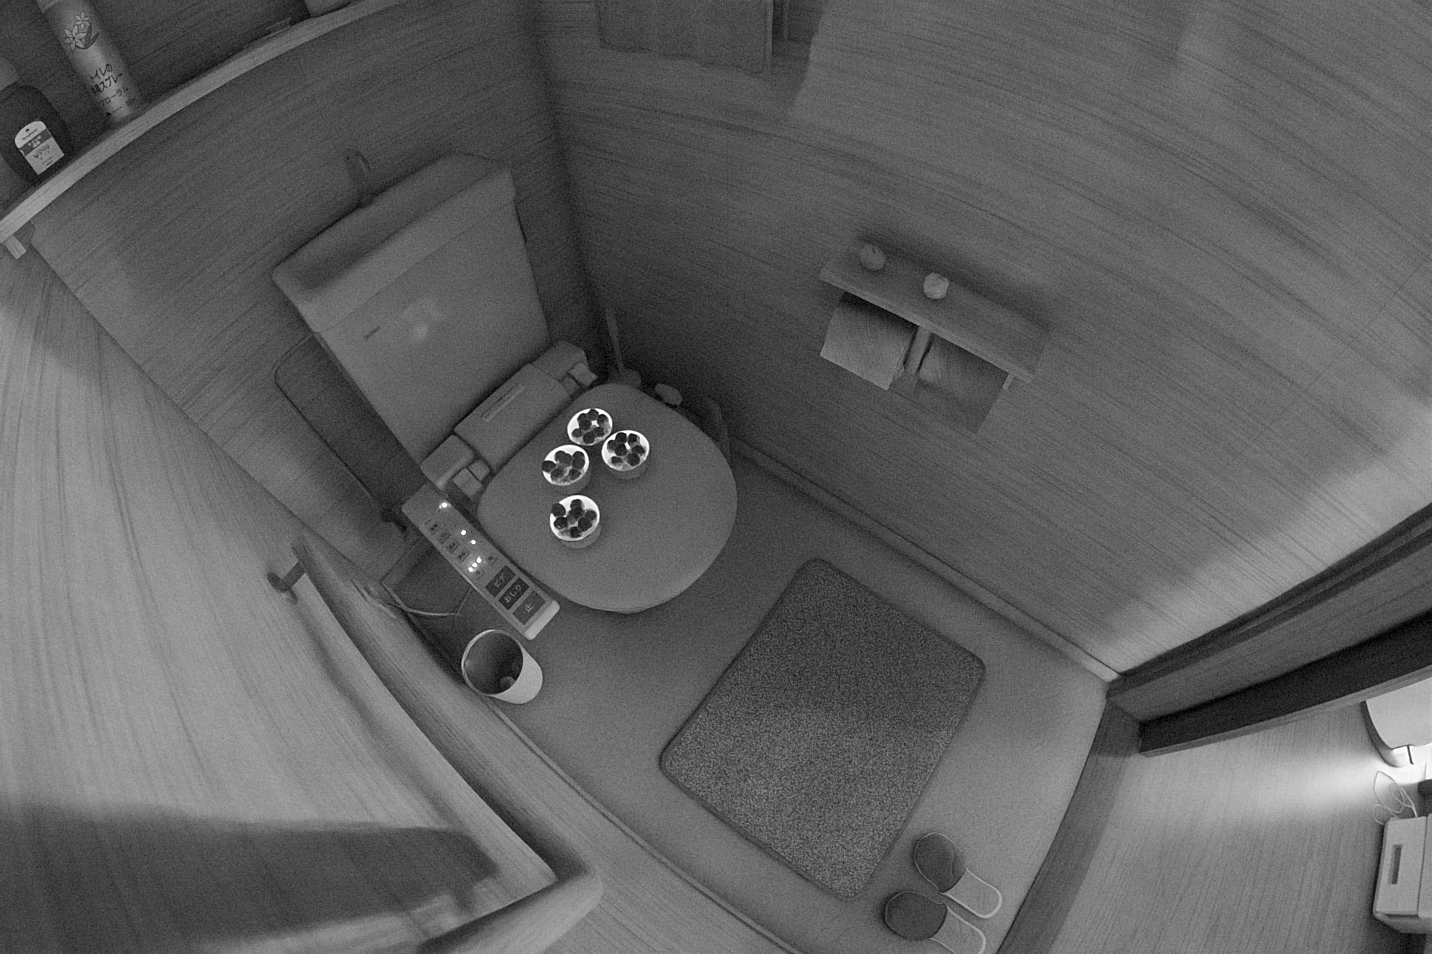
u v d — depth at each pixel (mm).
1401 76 173
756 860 917
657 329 1297
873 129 618
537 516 852
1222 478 575
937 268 712
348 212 731
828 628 1179
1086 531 836
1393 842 588
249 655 330
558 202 1111
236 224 580
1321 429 422
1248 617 658
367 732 421
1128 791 898
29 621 131
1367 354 333
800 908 856
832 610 1202
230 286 619
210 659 271
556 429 949
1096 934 735
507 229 816
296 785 251
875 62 544
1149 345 555
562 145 1010
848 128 639
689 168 867
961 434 904
